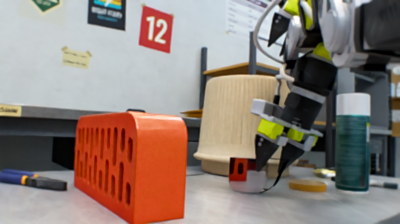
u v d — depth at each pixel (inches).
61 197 16.58
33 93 52.61
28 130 28.87
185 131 13.83
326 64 18.11
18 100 51.12
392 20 7.57
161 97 68.56
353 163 21.46
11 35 50.58
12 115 26.75
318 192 21.46
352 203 17.96
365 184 21.34
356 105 21.69
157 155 12.88
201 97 73.91
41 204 14.78
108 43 61.25
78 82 57.46
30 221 11.96
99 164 15.98
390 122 107.76
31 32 52.53
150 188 12.65
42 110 28.33
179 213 13.44
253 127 27.70
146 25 66.57
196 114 53.28
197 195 18.98
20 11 51.41
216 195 19.22
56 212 13.53
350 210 16.14
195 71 74.58
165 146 13.12
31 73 52.46
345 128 21.98
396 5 7.36
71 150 39.11
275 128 17.32
